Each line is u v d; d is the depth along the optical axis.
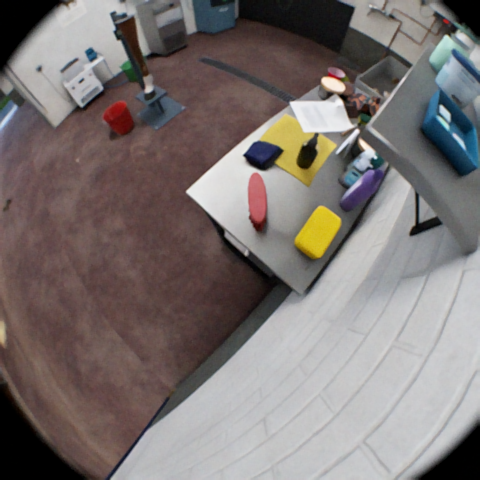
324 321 0.398
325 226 0.638
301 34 2.513
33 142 1.874
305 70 2.204
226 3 1.958
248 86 2.046
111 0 1.038
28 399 0.890
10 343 1.089
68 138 1.849
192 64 2.188
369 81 1.331
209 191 0.721
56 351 1.204
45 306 1.317
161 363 1.300
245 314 1.435
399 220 0.401
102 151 1.777
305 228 0.637
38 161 1.765
